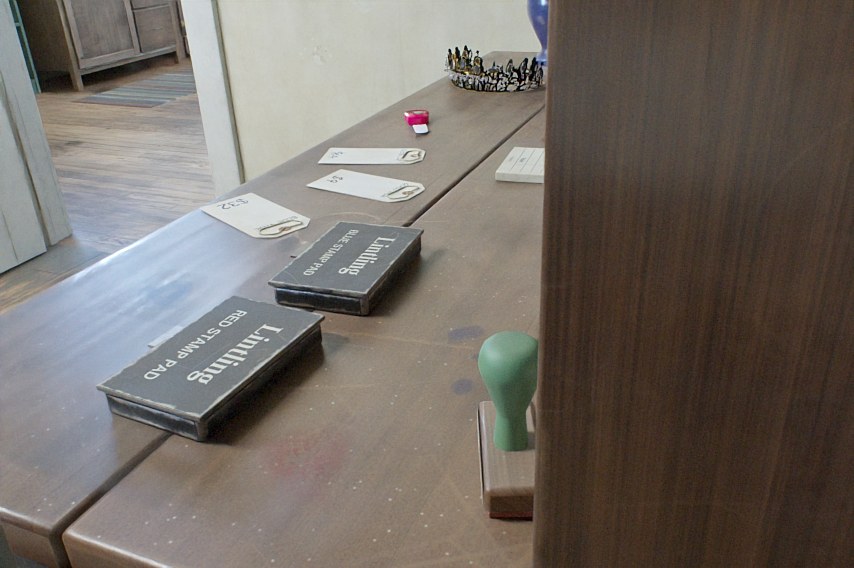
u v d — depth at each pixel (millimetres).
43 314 509
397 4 1670
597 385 179
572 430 188
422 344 453
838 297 148
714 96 141
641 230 158
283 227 626
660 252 159
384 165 776
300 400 406
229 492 343
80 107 4594
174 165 3412
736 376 164
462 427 379
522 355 308
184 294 527
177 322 491
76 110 4524
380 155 805
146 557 310
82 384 429
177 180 3211
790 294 151
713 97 141
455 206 661
